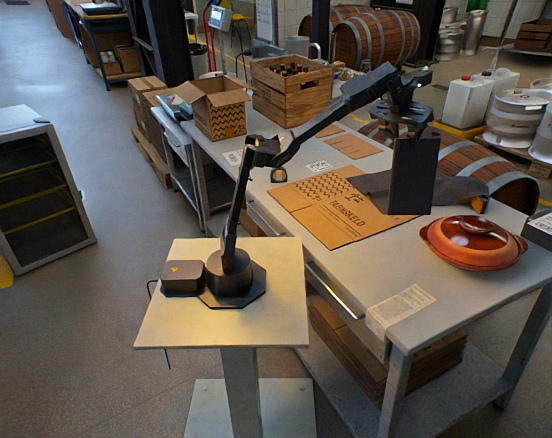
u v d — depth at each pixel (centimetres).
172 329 102.3
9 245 241.3
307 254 131.4
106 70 568.4
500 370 168.2
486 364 170.3
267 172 175.7
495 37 672.2
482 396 159.2
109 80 564.0
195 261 115.5
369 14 476.1
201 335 100.3
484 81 373.1
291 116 213.0
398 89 88.5
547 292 137.2
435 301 110.1
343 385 163.6
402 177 103.1
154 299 111.2
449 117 389.8
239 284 108.2
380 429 129.7
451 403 156.9
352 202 151.5
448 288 113.9
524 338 150.6
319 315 175.2
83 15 525.7
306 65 231.3
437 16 596.2
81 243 270.9
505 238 116.9
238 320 103.7
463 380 164.5
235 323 102.9
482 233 115.4
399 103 90.5
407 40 486.9
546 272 118.4
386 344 110.6
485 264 112.4
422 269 120.6
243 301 107.9
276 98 213.6
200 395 180.6
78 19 679.5
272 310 106.0
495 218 140.8
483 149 210.7
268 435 165.3
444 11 685.9
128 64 577.9
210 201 284.3
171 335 100.8
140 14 485.3
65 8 832.0
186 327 102.6
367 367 150.3
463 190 146.3
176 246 130.4
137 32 499.2
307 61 229.3
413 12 591.3
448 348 158.6
